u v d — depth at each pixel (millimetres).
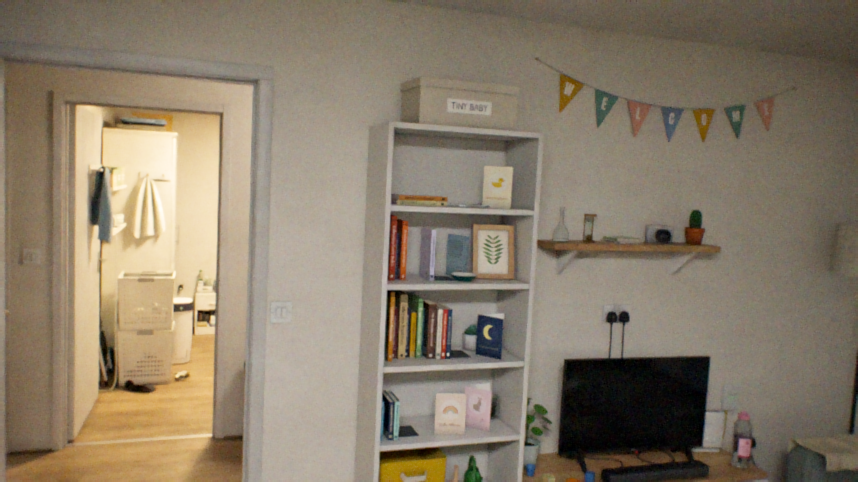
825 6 2502
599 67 3055
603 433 3018
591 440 3006
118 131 5857
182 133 7106
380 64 2740
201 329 7037
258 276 2654
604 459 3095
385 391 2732
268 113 2607
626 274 3204
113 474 3768
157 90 4051
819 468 2919
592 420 2998
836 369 3686
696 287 3340
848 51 3237
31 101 3850
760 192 3409
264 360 2692
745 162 3362
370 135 2703
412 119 2566
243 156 4242
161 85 4055
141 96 4027
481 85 2557
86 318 4480
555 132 3016
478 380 2977
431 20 2790
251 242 2689
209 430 4471
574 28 2998
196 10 2505
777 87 3380
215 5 2524
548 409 3140
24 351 3959
